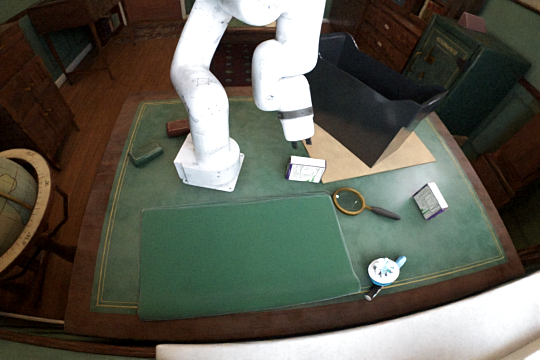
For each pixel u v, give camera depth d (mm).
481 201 645
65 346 319
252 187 618
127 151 658
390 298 478
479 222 600
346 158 690
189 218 551
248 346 327
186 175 580
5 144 1246
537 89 1150
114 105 2069
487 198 654
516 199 1277
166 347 315
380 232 569
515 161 1230
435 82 1529
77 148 1753
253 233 543
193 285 468
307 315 454
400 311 461
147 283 460
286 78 494
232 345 328
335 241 541
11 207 498
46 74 1333
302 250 528
